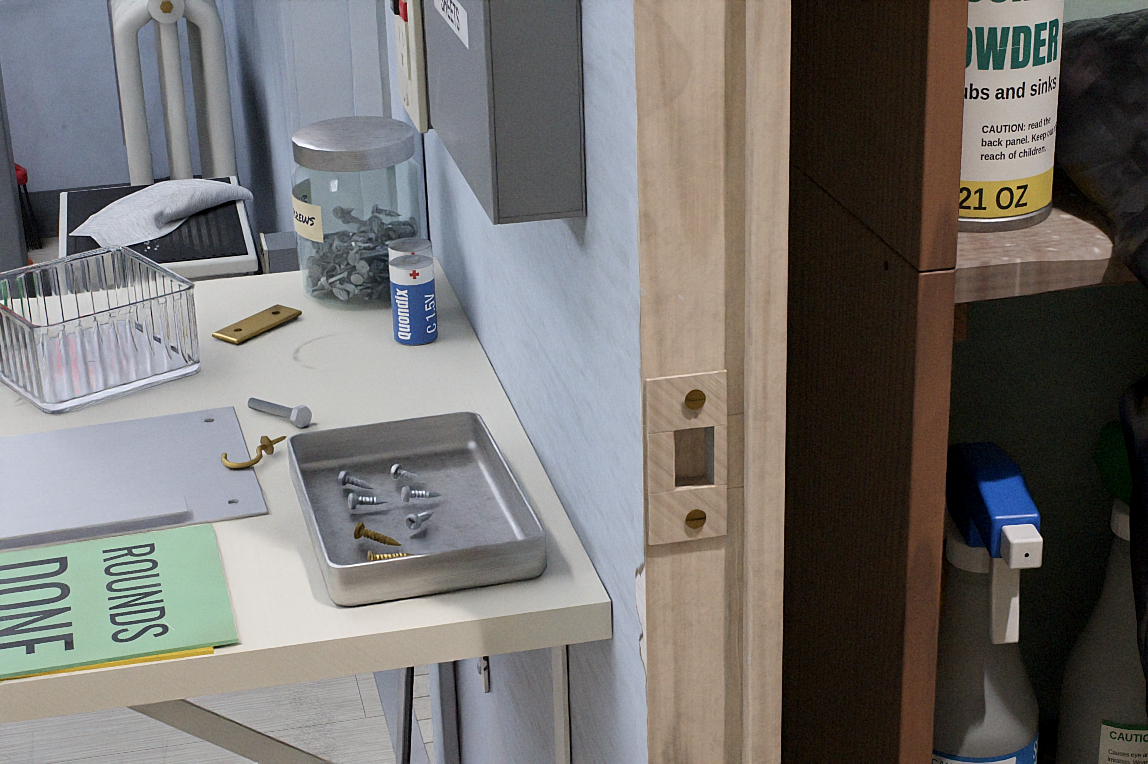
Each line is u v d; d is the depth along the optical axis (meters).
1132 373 1.268
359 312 1.235
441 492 0.995
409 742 1.458
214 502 0.993
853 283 1.013
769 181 0.746
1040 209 0.982
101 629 0.875
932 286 0.928
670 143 0.744
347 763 2.312
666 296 0.767
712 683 0.839
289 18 2.273
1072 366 1.256
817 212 1.055
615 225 0.805
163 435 1.069
